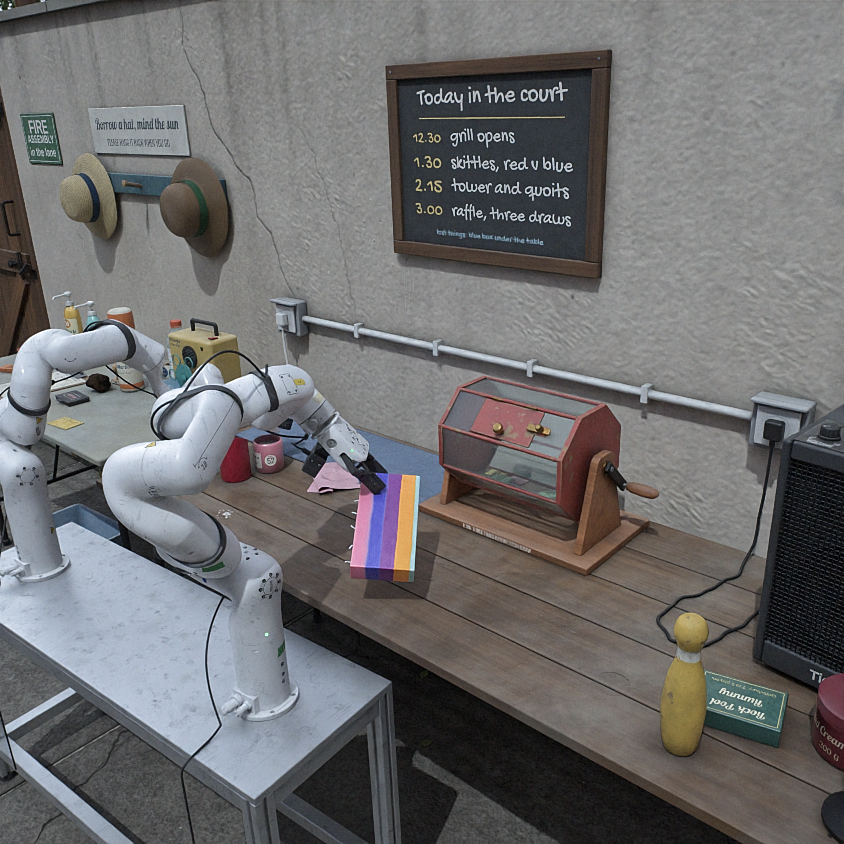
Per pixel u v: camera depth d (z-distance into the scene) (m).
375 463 1.702
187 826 2.031
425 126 2.043
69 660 1.666
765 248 1.591
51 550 1.961
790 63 1.466
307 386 1.508
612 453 1.709
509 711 1.332
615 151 1.739
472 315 2.140
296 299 2.595
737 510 1.797
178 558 1.291
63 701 2.276
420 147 2.073
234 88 2.507
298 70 2.299
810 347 1.590
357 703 1.517
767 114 1.517
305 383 1.506
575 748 1.254
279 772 1.368
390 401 2.455
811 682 1.317
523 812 2.033
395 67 2.038
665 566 1.691
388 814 1.659
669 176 1.676
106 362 1.859
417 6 1.967
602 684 1.367
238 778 1.359
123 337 1.865
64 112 3.238
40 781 2.002
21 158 3.609
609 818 2.008
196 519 1.273
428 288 2.215
